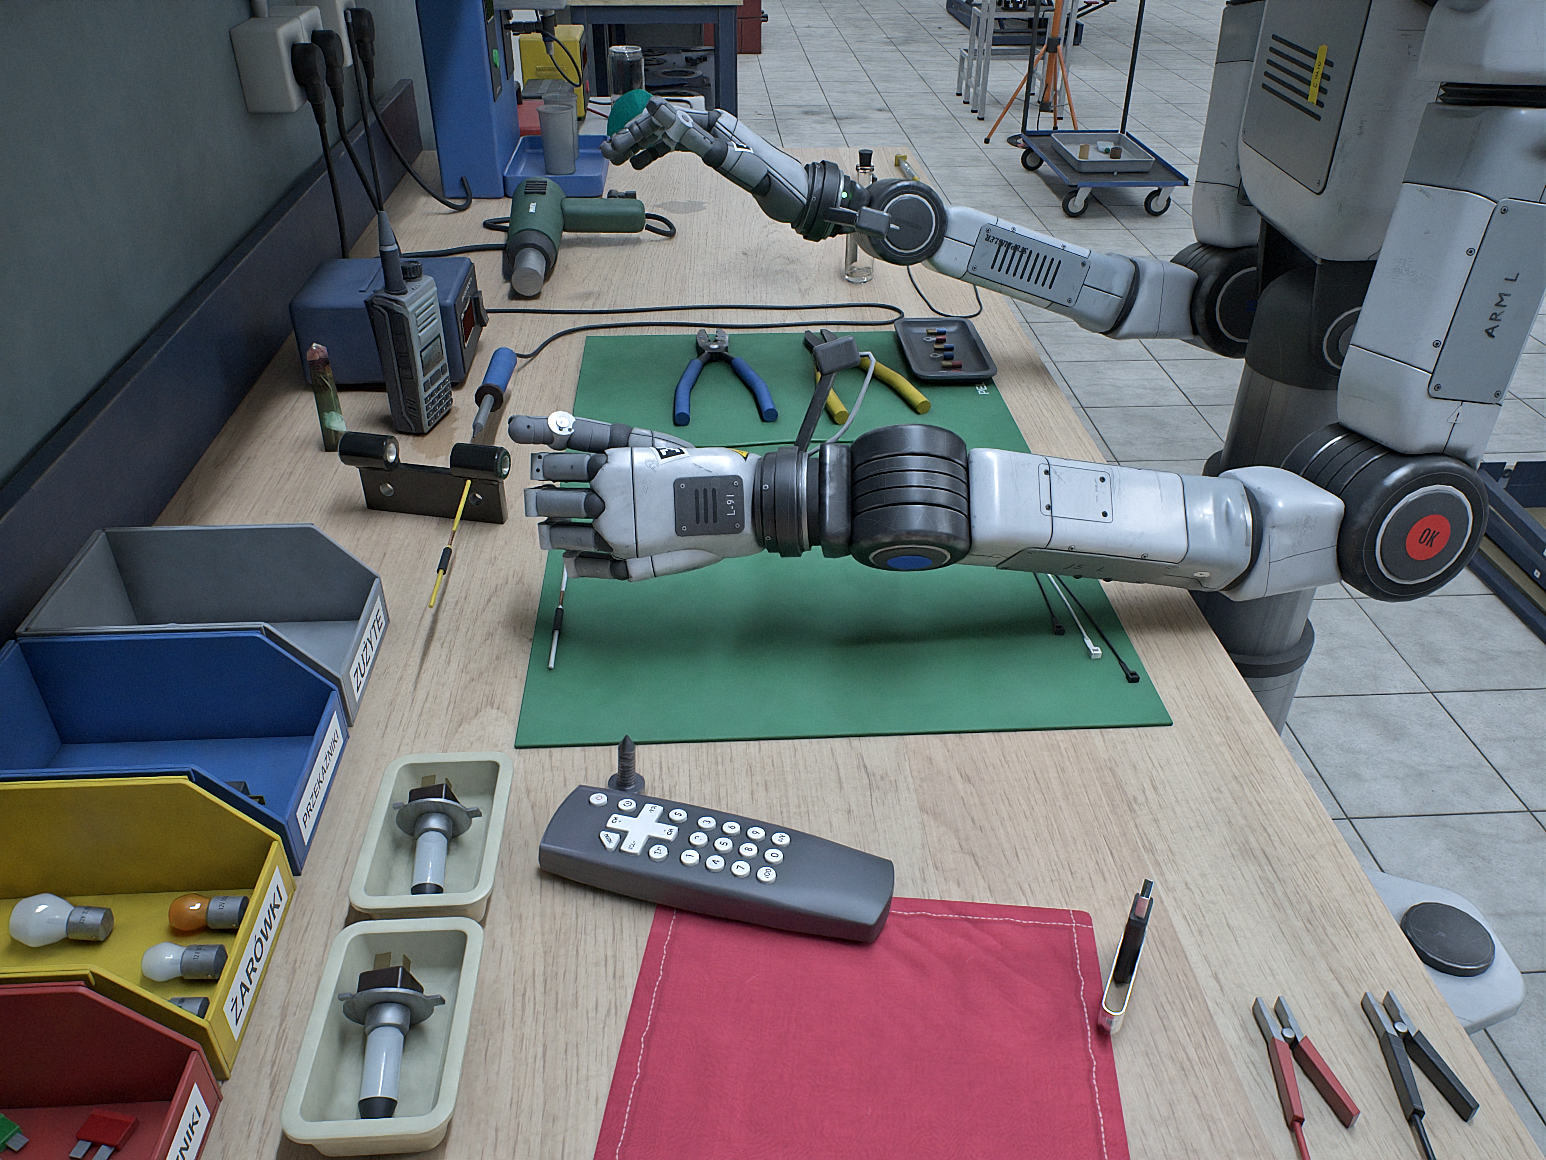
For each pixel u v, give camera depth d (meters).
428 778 0.596
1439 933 1.392
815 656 0.733
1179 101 6.217
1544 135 0.634
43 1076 0.468
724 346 1.112
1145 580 0.737
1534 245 0.664
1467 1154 0.470
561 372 1.093
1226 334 1.040
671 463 0.671
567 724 0.678
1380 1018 0.512
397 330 0.928
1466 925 1.402
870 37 7.760
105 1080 0.472
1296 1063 0.503
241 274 1.041
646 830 0.580
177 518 0.870
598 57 4.789
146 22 0.950
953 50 7.393
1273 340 0.949
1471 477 0.711
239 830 0.552
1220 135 1.018
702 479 0.672
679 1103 0.485
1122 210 4.585
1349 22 0.779
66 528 0.743
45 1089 0.473
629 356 1.118
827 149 1.779
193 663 0.634
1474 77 0.636
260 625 0.634
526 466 0.941
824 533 0.670
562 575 0.806
